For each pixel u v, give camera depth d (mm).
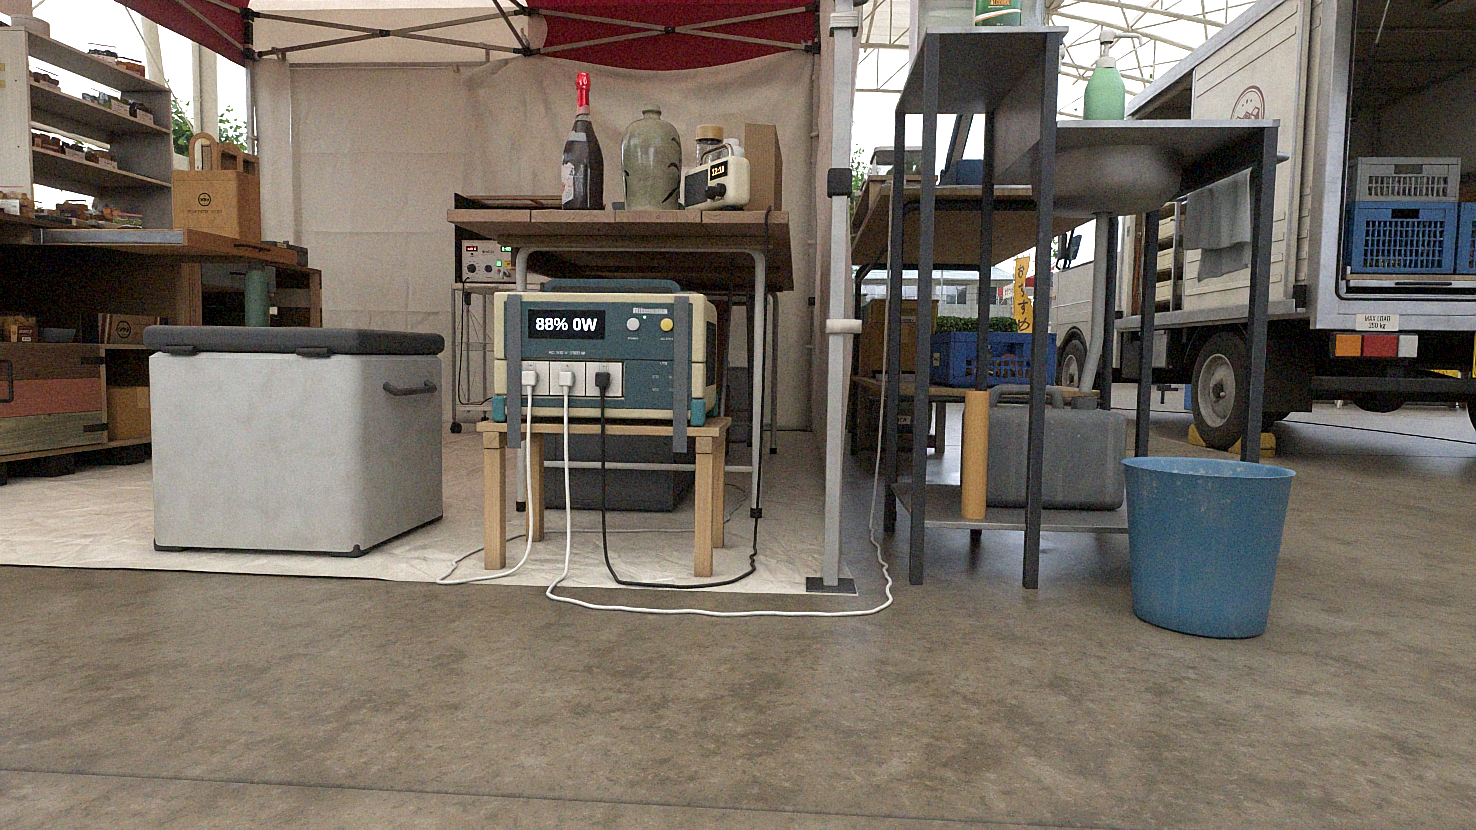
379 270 4622
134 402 2814
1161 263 4550
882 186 1927
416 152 4569
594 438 2083
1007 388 1663
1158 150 1501
